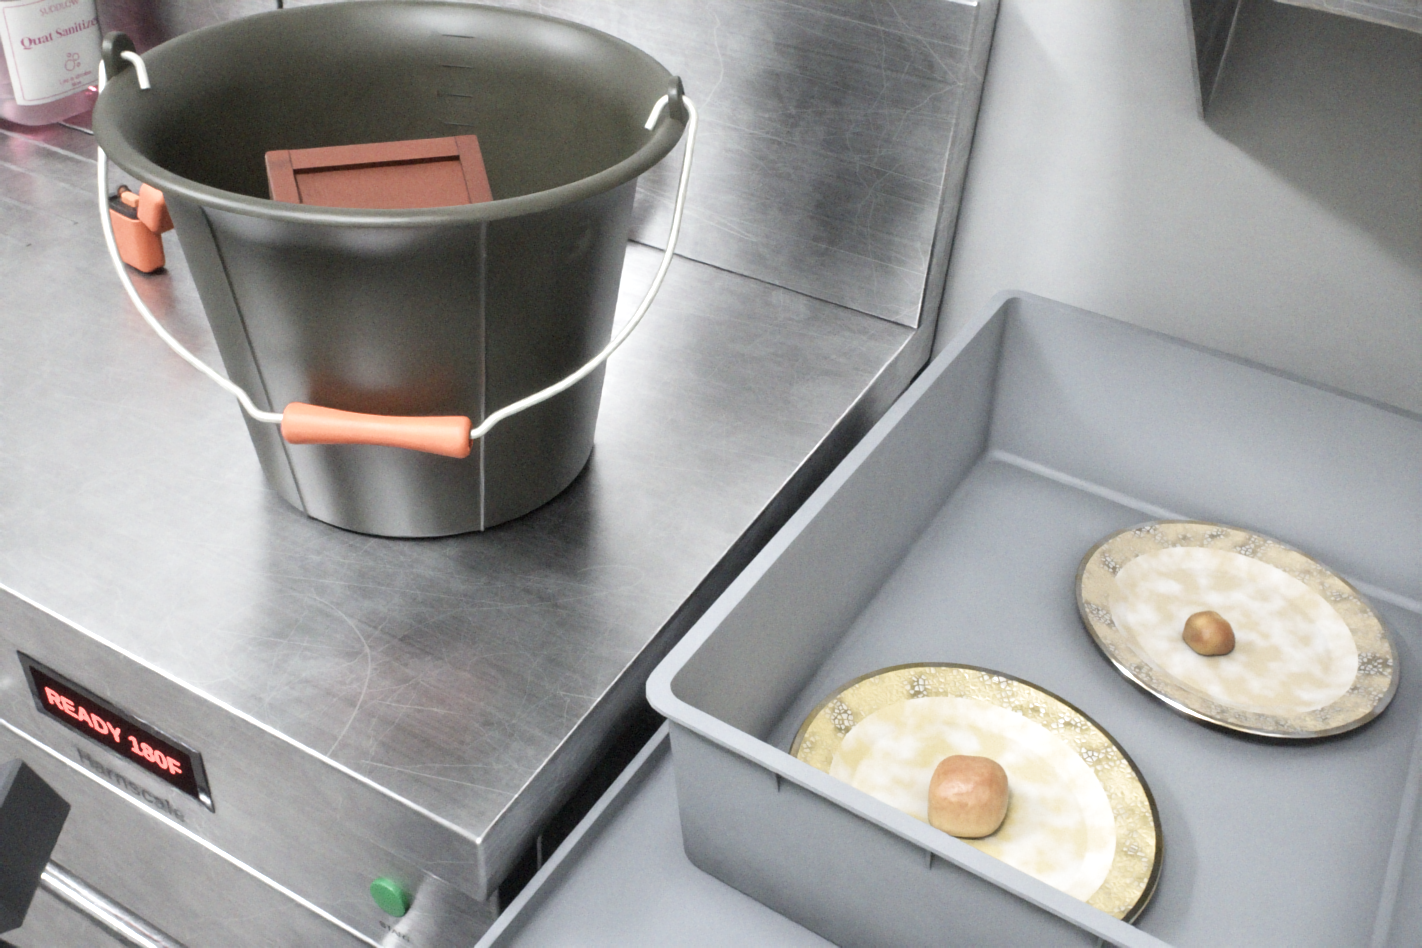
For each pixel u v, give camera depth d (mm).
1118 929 527
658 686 620
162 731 785
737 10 962
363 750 658
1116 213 950
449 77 862
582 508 822
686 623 769
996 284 1025
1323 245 890
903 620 854
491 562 776
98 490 812
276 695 684
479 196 751
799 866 635
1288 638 855
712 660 660
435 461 744
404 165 754
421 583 759
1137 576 894
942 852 553
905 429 826
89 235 1075
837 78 949
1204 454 926
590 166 841
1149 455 948
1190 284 949
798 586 738
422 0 854
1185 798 749
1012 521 945
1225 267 931
